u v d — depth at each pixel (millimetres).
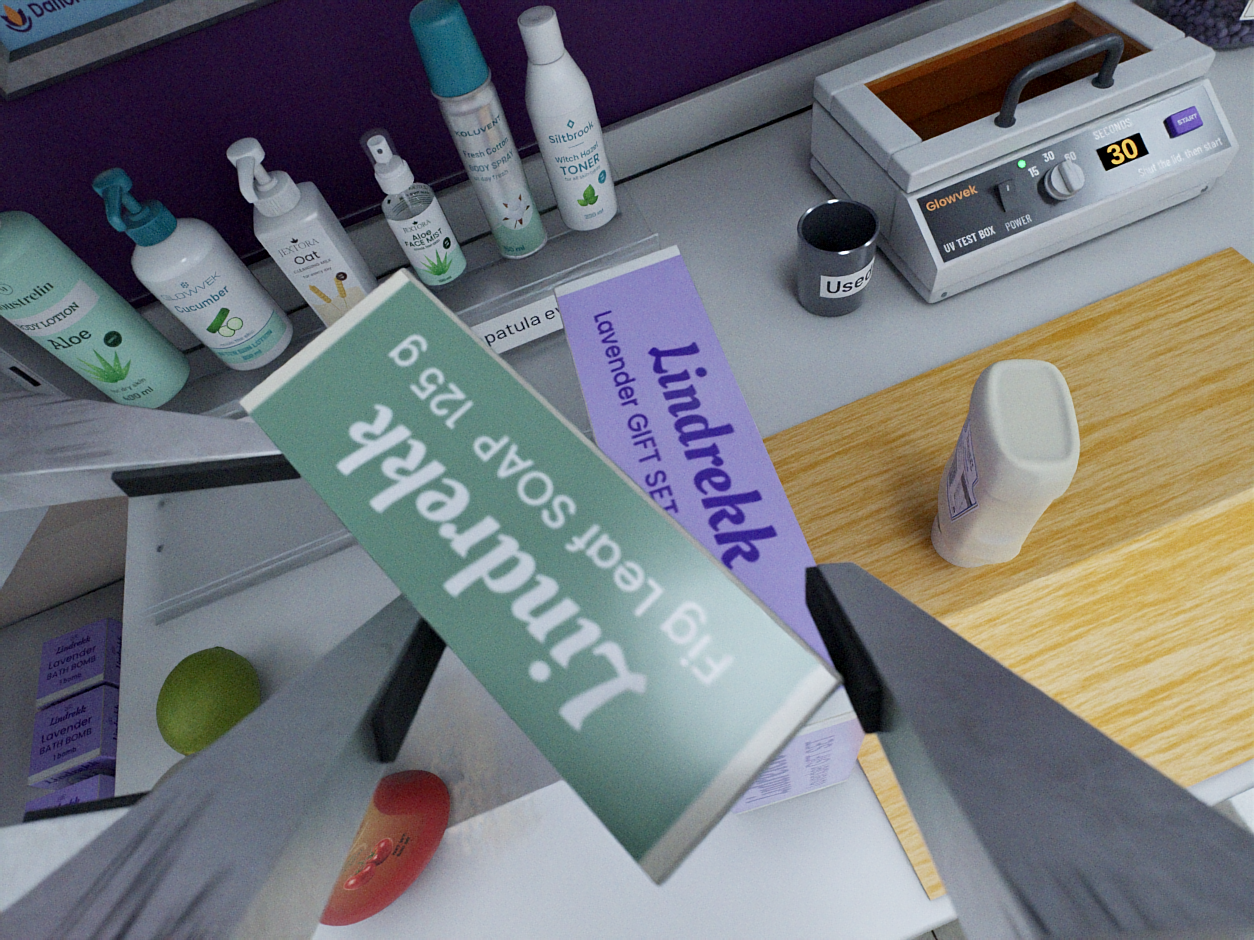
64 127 532
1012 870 57
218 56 530
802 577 264
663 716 92
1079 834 60
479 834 428
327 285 543
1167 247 559
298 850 68
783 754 271
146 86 529
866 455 509
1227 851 58
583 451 105
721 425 304
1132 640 417
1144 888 55
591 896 401
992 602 442
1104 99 523
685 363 325
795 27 666
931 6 685
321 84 568
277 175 496
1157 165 536
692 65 661
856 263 531
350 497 106
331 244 519
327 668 96
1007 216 531
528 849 419
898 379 540
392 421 109
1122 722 397
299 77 559
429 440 108
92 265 617
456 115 483
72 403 140
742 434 300
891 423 519
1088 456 480
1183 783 378
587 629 96
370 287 569
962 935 1080
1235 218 562
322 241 513
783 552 270
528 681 95
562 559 100
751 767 89
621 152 693
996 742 72
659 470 300
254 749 80
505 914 404
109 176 458
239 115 565
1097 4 577
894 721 81
